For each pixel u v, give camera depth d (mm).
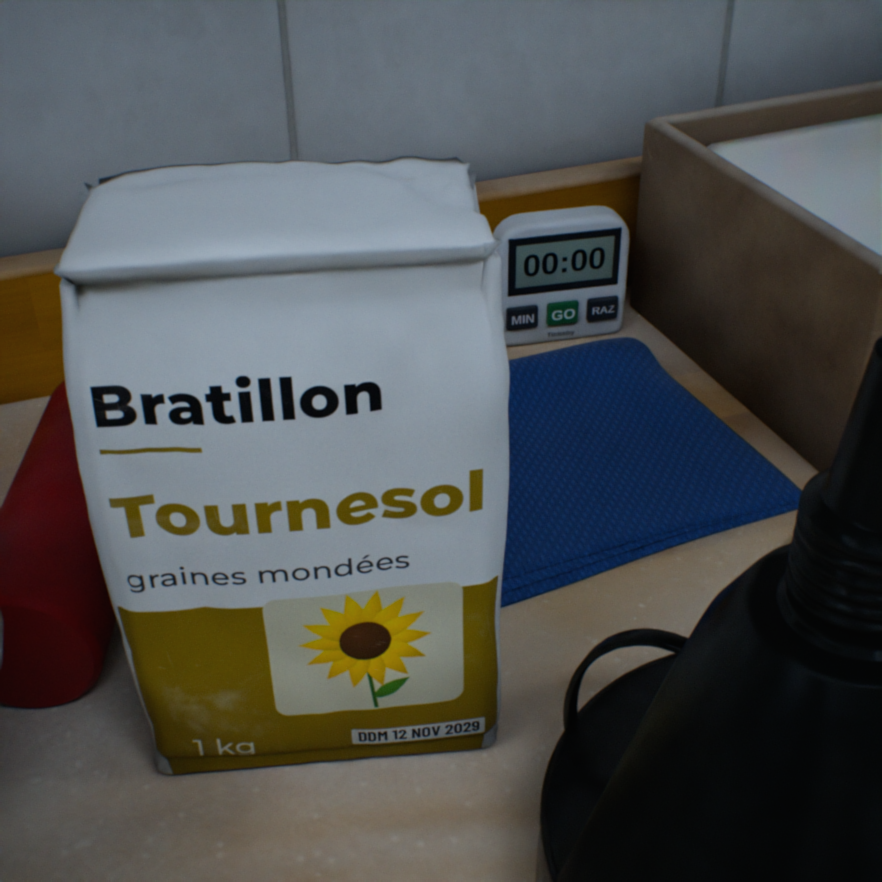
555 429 584
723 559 512
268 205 329
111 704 451
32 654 431
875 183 592
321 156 638
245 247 311
